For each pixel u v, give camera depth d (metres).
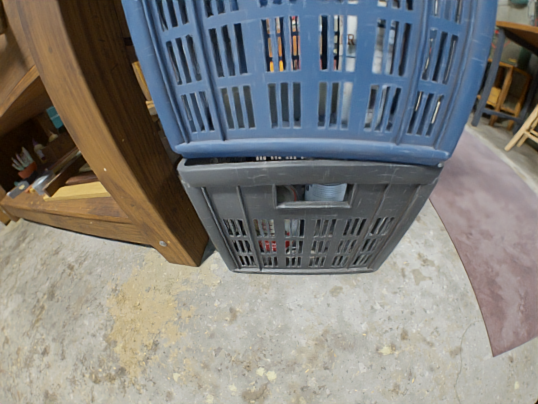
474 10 0.059
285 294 0.354
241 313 0.333
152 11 0.109
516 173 0.509
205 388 0.233
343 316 0.307
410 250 0.380
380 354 0.244
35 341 0.240
